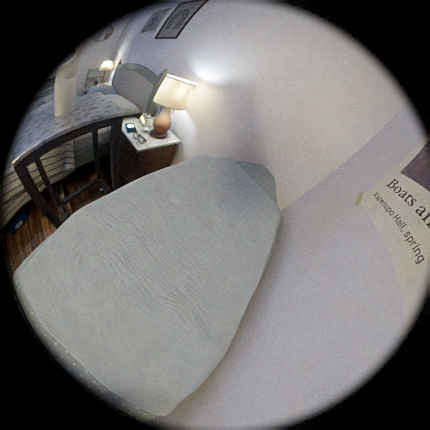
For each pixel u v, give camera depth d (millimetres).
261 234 358
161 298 163
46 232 409
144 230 202
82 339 53
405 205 76
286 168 643
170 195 265
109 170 1023
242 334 221
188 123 795
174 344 129
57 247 91
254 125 608
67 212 612
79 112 181
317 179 572
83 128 203
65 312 58
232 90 539
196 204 290
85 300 92
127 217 193
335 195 363
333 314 116
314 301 170
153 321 136
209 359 130
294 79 352
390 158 144
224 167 429
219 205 327
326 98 327
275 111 509
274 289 291
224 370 141
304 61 252
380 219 136
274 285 305
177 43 387
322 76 261
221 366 155
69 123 150
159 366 93
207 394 87
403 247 60
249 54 349
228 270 250
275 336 164
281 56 289
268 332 183
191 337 147
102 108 249
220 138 750
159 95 485
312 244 308
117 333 95
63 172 468
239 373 121
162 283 176
